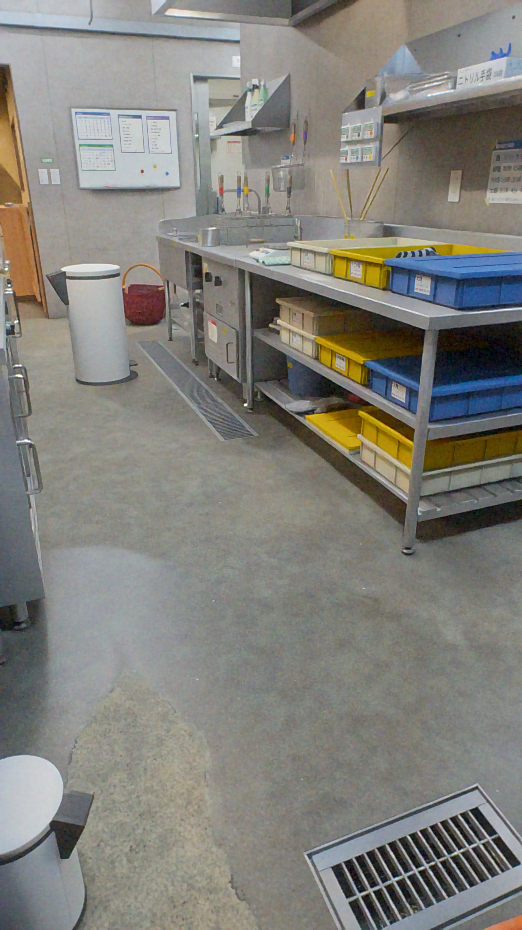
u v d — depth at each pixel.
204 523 2.251
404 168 2.868
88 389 3.758
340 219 3.221
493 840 1.248
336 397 2.979
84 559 2.040
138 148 5.499
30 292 6.705
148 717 1.430
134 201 5.670
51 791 0.948
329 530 2.196
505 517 2.270
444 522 2.240
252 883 1.087
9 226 6.387
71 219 5.540
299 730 1.392
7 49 4.899
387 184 3.014
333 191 3.513
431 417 1.904
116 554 2.066
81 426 3.177
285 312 2.803
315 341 2.580
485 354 2.236
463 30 2.383
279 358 3.355
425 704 1.458
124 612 1.784
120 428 3.145
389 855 1.141
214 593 1.863
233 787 1.261
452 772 1.289
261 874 1.102
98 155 5.407
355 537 2.151
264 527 2.220
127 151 5.477
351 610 1.782
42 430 3.130
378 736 1.375
